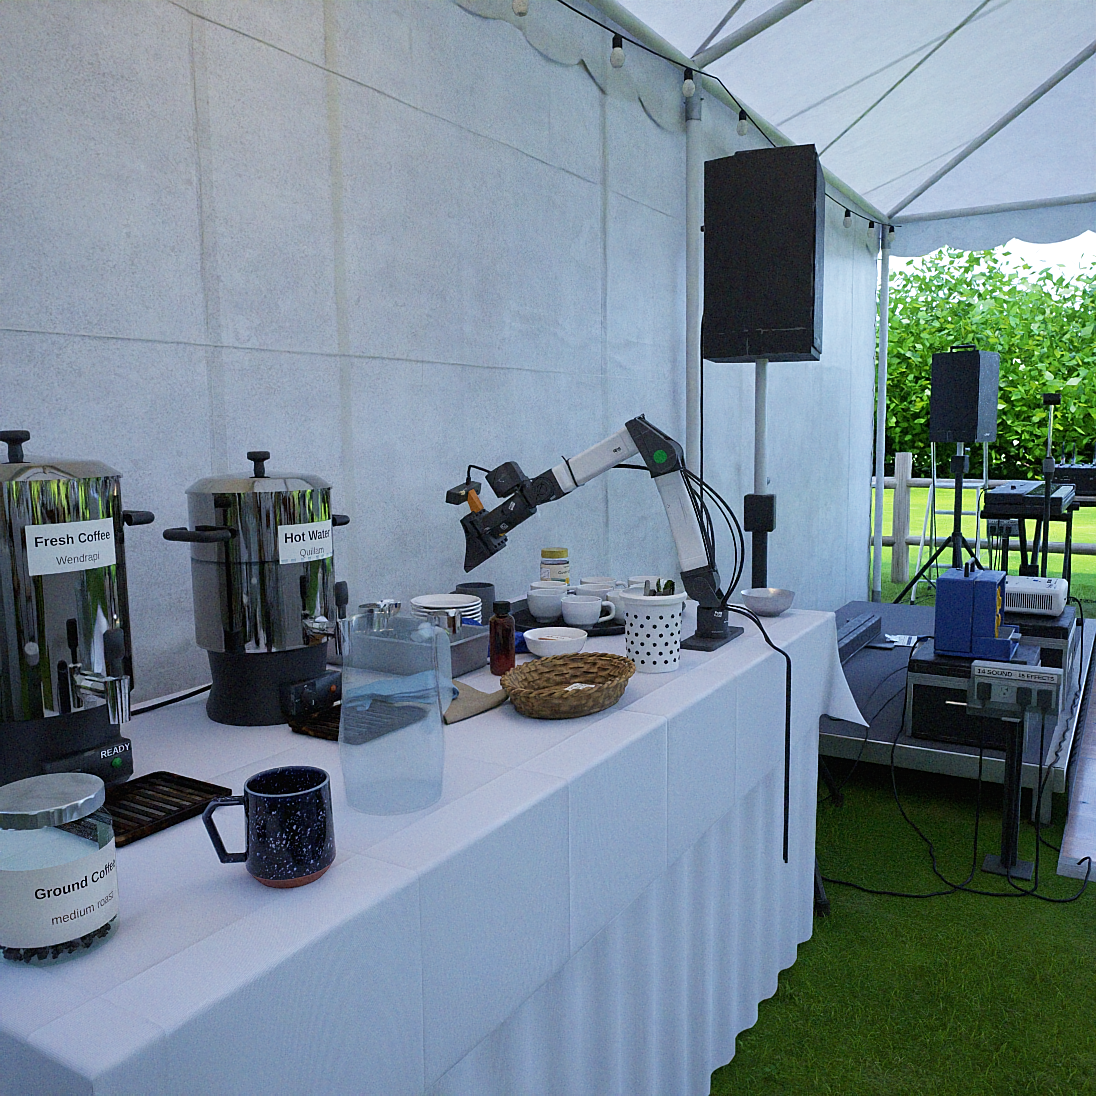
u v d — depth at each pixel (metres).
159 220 1.662
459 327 2.413
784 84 3.825
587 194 2.917
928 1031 1.886
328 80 1.989
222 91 1.766
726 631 1.904
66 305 1.532
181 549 1.738
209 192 1.755
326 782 0.915
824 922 2.310
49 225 1.500
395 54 2.156
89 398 1.572
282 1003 0.788
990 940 2.215
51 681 1.077
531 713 1.416
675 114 3.389
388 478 2.208
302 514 1.391
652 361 3.367
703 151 3.629
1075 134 4.975
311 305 1.983
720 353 2.505
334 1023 0.844
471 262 2.444
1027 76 4.508
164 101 1.658
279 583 1.378
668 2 3.025
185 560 1.747
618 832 1.303
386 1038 0.907
